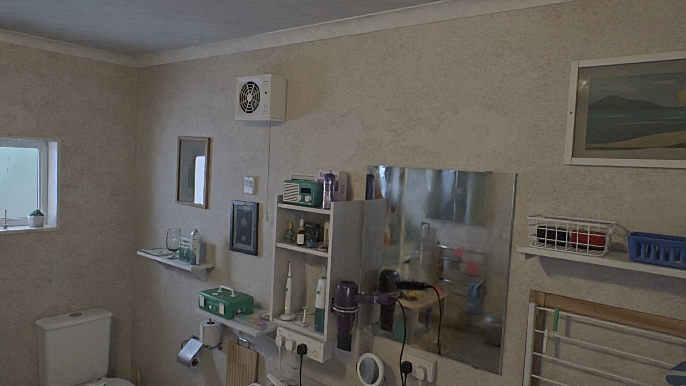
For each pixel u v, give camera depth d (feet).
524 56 5.153
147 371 10.205
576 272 4.875
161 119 9.654
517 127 5.215
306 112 7.164
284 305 6.945
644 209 4.494
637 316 4.515
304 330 6.386
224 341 8.524
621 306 4.630
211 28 7.342
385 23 6.209
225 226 8.436
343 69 6.706
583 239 4.473
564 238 4.591
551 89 4.988
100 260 9.922
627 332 4.603
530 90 5.121
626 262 4.091
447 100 5.727
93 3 6.395
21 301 8.842
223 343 8.543
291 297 6.764
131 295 10.523
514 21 5.211
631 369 4.588
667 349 4.405
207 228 8.767
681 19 4.286
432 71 5.843
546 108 5.023
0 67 8.278
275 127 7.589
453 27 5.658
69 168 9.296
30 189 9.241
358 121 6.562
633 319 4.536
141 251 9.317
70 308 9.536
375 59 6.364
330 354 6.396
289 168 7.413
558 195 4.967
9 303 8.693
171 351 9.606
